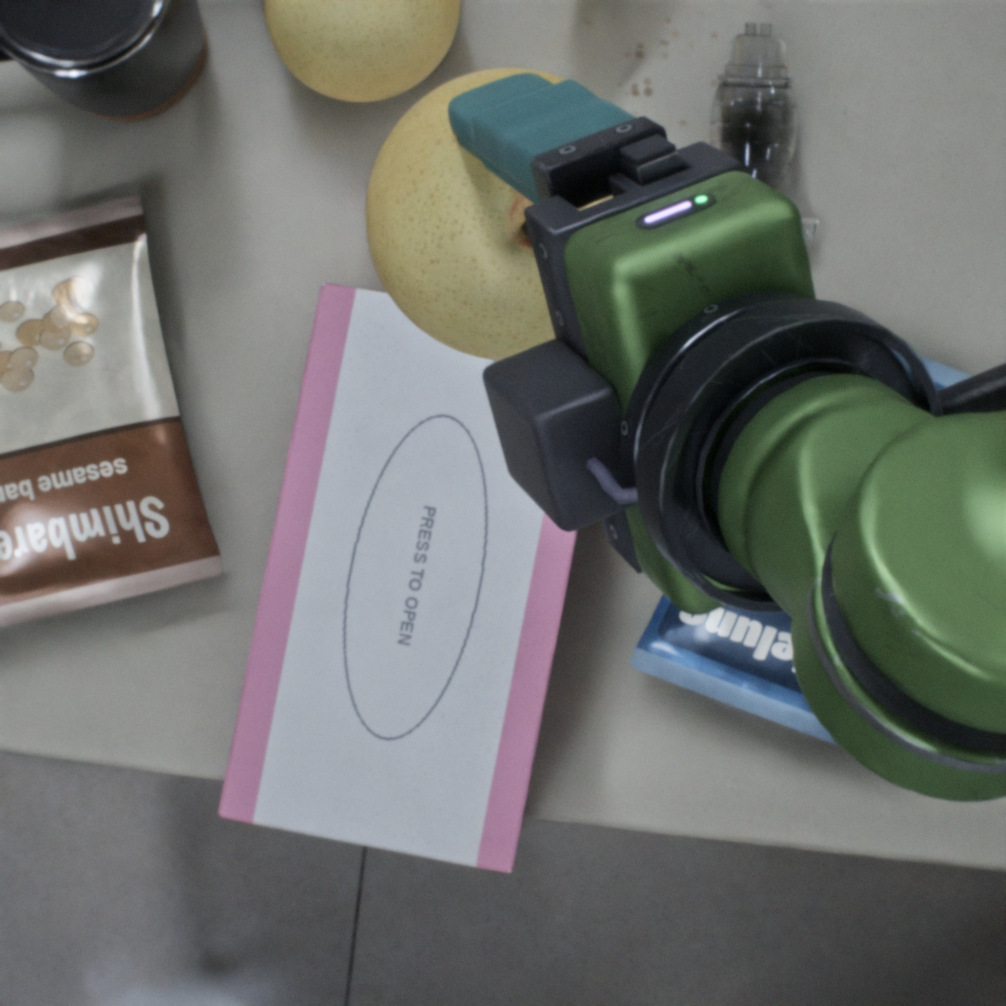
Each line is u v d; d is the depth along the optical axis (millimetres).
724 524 441
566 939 1654
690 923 1653
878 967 1650
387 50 869
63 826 1662
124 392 896
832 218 931
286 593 847
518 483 505
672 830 921
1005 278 929
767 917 1653
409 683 845
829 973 1650
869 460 420
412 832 843
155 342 908
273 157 936
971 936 1650
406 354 851
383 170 590
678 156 490
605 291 456
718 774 922
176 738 925
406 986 1654
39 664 927
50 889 1661
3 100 938
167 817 1662
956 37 934
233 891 1659
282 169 935
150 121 937
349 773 844
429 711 845
